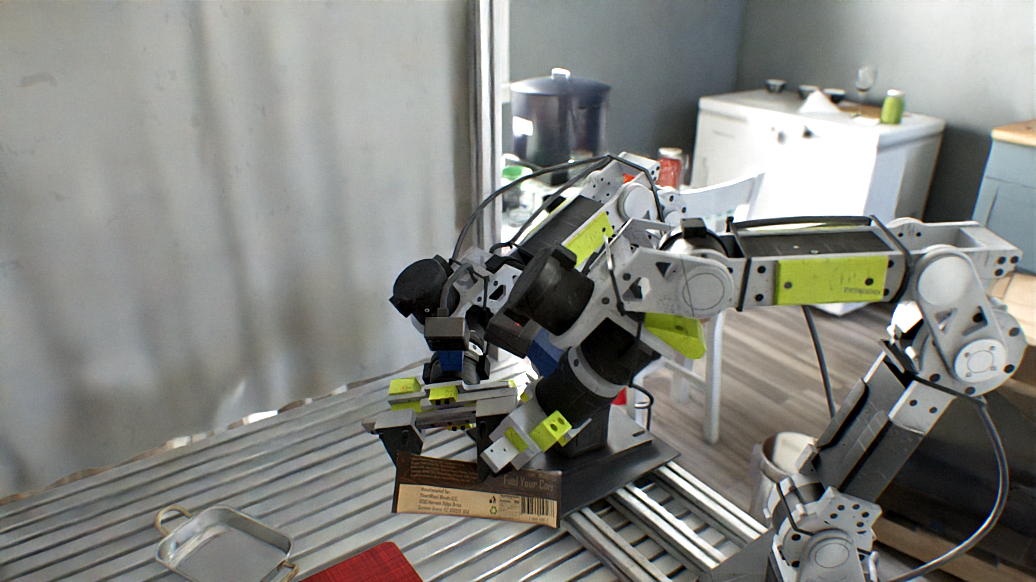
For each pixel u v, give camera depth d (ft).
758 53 12.646
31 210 2.830
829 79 11.634
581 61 10.978
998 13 9.328
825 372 2.505
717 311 1.806
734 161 11.037
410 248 4.000
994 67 9.537
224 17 3.022
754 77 12.843
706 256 1.765
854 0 10.947
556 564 2.888
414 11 3.509
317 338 3.819
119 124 2.927
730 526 2.948
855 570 2.155
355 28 3.364
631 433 3.417
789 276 1.757
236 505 3.154
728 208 6.220
